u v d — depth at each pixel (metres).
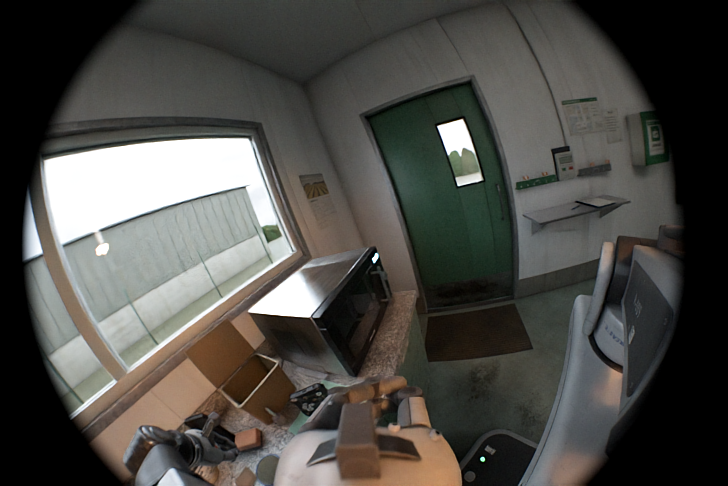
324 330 0.458
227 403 0.472
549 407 0.485
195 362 0.390
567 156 0.774
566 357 0.172
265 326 0.604
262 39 0.684
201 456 0.119
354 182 1.672
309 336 0.502
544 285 1.249
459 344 1.332
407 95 1.177
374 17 0.734
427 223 1.622
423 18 0.755
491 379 0.896
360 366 0.544
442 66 0.956
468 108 1.081
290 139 1.182
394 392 0.129
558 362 0.672
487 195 1.307
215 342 0.477
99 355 0.179
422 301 1.873
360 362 0.550
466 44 0.780
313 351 0.535
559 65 0.506
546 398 0.542
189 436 0.130
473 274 1.610
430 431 0.060
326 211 1.419
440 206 1.517
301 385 0.545
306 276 0.780
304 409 0.346
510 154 1.047
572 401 0.095
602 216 0.745
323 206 1.397
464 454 0.531
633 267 0.066
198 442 0.135
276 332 0.585
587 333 0.141
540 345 0.876
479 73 0.866
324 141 1.612
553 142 0.825
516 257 1.311
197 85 0.534
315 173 1.392
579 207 0.783
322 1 0.524
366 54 1.107
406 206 1.639
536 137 0.885
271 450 0.301
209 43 0.510
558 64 0.506
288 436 0.347
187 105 0.509
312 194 1.303
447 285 1.762
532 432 0.433
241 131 0.829
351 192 1.722
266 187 1.014
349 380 0.522
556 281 1.175
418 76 1.070
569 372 0.133
